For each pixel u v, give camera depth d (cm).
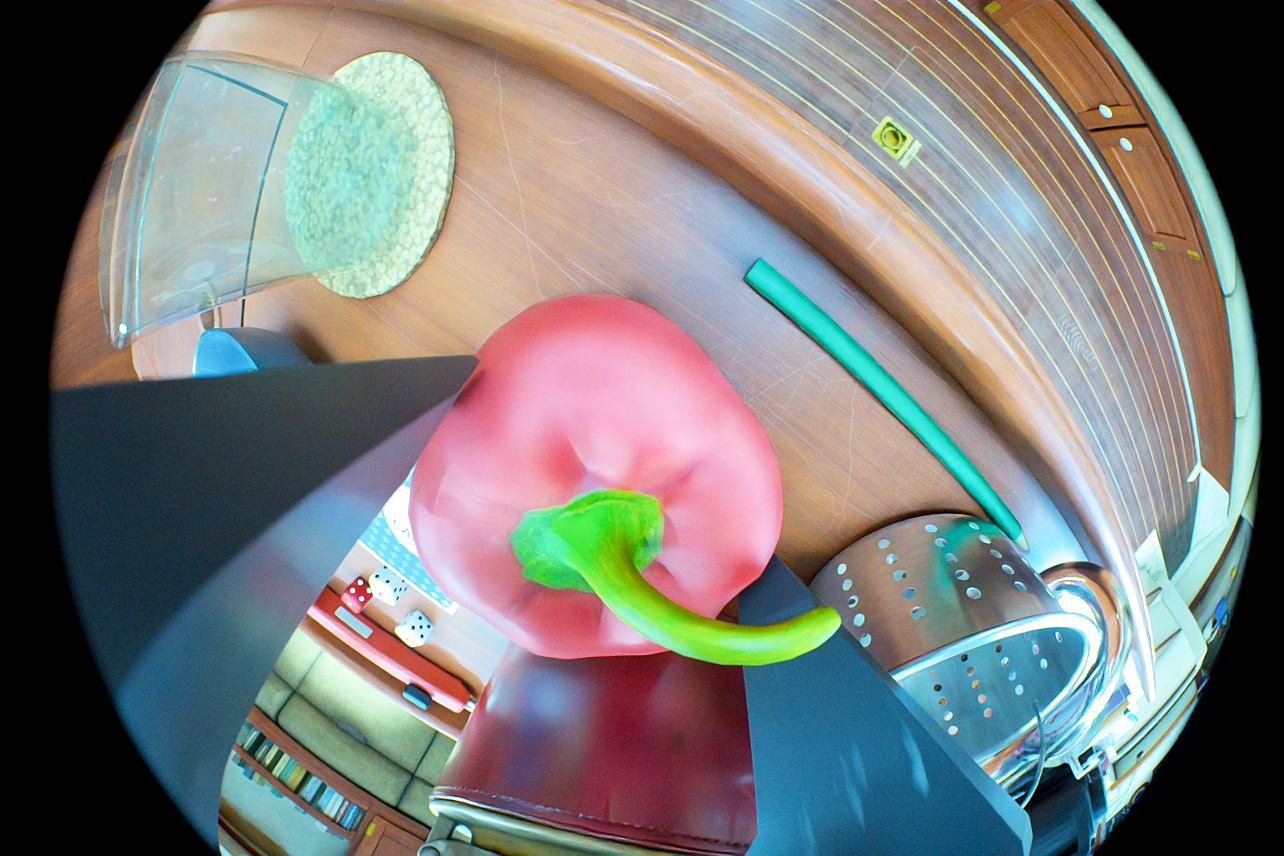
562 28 6.0
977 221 63.3
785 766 5.6
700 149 7.9
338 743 80.6
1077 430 11.5
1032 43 35.4
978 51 46.9
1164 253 42.5
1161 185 29.3
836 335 9.9
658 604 5.2
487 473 5.5
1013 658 11.0
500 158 9.9
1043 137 50.7
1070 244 58.6
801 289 10.2
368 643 20.5
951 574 9.3
